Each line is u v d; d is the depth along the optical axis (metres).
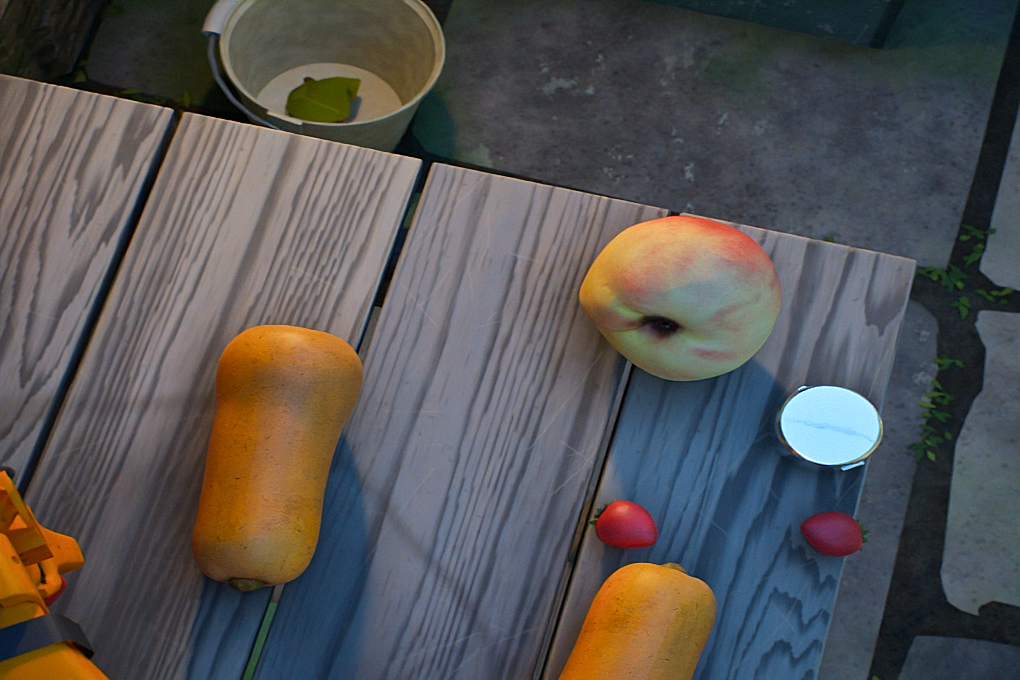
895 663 1.767
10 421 0.905
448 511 0.908
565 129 1.921
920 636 1.777
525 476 0.918
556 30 1.958
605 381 0.938
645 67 1.952
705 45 1.967
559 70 1.942
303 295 0.939
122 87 1.894
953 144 1.953
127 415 0.910
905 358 1.869
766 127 1.941
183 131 0.963
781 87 1.958
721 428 0.935
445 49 1.940
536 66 1.942
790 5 1.937
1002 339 1.886
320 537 0.899
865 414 0.927
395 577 0.895
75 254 0.936
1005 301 1.900
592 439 0.927
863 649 1.768
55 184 0.947
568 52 1.950
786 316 0.958
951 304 1.894
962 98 1.973
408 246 0.953
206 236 0.945
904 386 1.859
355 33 1.859
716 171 1.920
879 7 1.911
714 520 0.919
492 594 0.897
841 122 1.950
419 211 0.960
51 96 0.963
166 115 0.965
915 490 1.825
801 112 1.950
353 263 0.947
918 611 1.785
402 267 0.948
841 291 0.965
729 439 0.933
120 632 0.876
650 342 0.892
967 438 1.848
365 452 0.915
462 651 0.887
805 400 0.927
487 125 1.915
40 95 0.963
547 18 1.961
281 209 0.953
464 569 0.900
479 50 1.942
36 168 0.949
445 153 1.901
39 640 0.631
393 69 1.881
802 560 0.916
